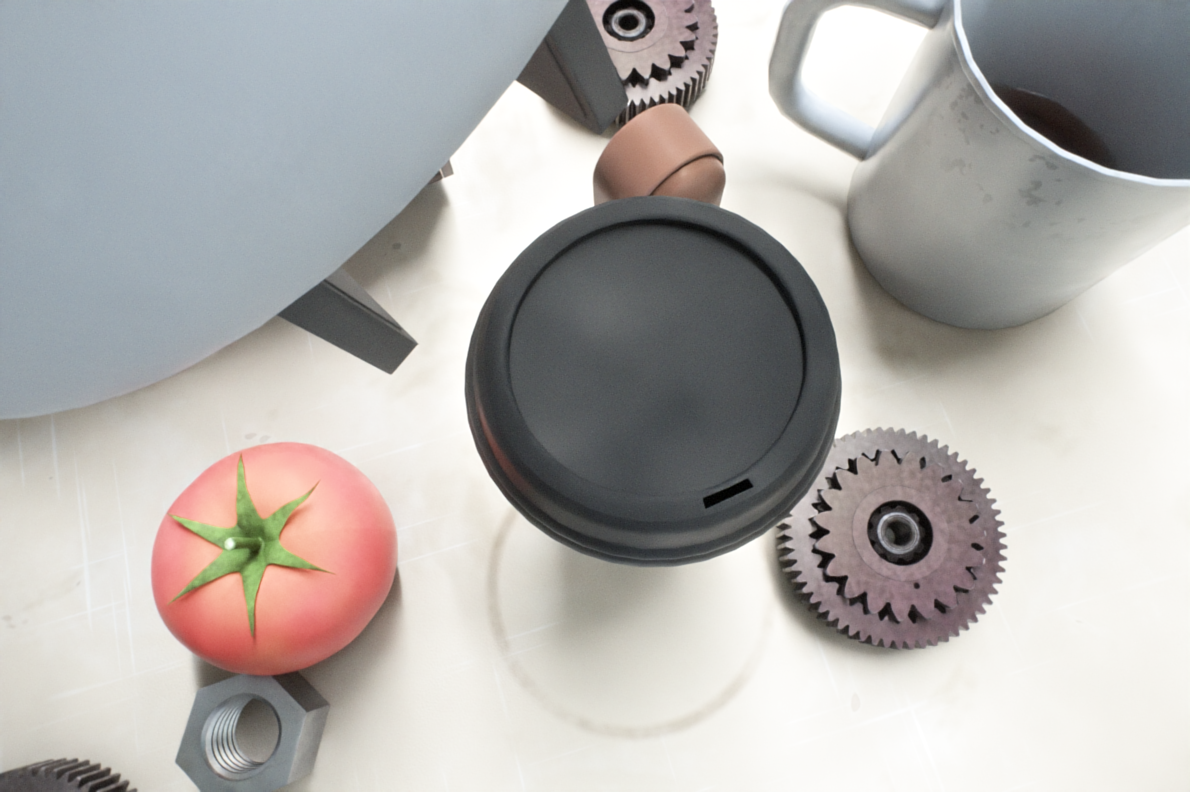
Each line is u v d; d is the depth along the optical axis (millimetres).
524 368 119
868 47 257
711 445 113
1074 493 215
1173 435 219
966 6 197
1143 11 197
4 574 217
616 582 212
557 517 116
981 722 200
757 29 260
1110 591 208
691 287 122
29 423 229
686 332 119
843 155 246
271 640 169
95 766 196
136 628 212
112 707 206
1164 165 207
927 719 201
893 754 198
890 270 222
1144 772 196
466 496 219
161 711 206
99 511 221
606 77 66
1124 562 210
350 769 201
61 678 209
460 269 239
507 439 113
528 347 120
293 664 177
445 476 221
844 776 197
